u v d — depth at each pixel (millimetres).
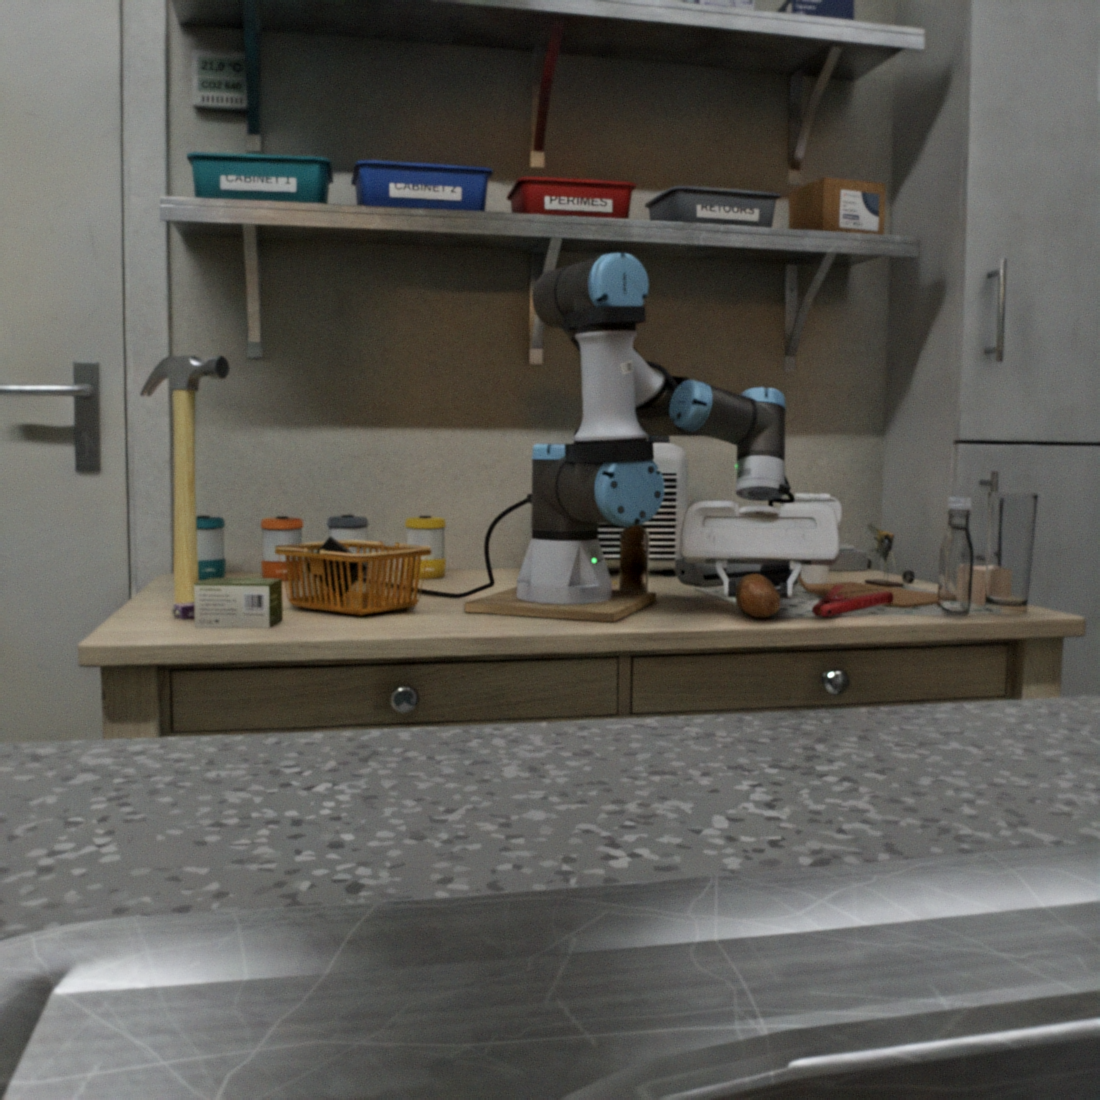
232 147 1793
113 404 1792
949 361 1862
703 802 174
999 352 1794
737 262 1991
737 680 1372
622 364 1317
